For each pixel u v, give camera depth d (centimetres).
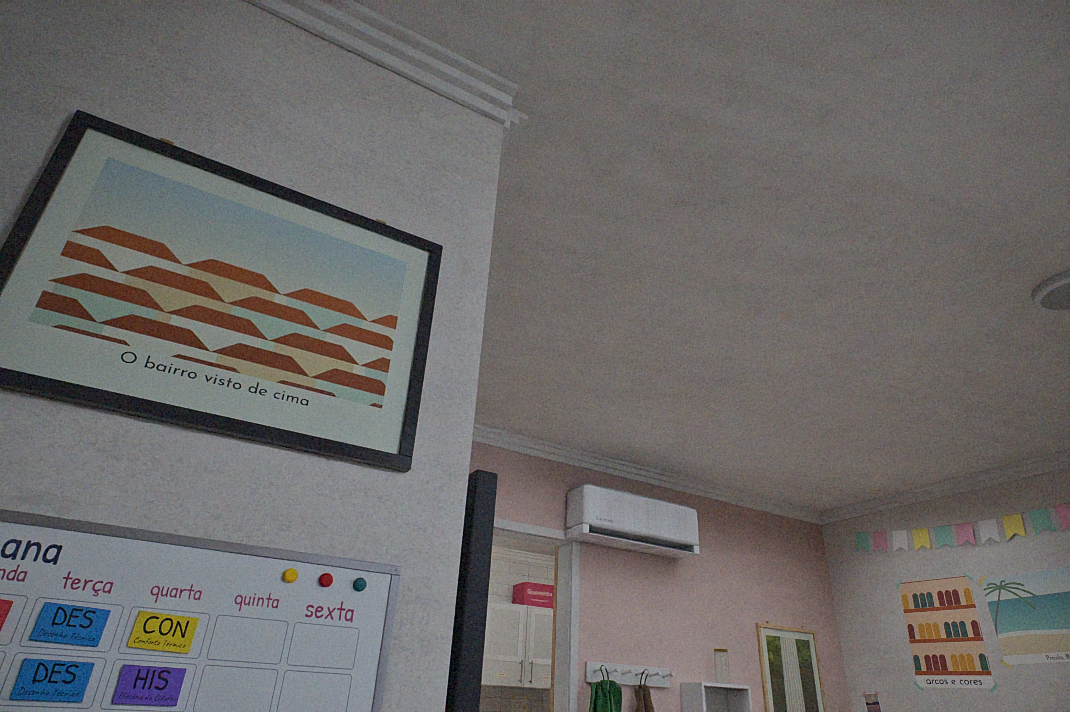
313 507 99.5
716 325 244.9
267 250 111.1
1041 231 191.8
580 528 335.5
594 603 340.2
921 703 368.3
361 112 135.1
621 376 285.0
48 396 87.0
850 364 267.0
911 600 388.6
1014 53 142.0
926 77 148.1
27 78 103.0
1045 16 134.4
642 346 261.1
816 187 179.9
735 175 177.2
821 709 388.8
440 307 125.9
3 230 92.8
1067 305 218.3
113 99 108.8
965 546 371.2
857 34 139.7
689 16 137.7
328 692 90.1
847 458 360.7
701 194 184.2
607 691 309.5
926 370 268.7
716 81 151.4
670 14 137.5
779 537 429.7
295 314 109.1
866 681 398.5
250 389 100.6
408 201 132.2
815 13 135.9
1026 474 353.1
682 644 358.0
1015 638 338.0
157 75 114.7
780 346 256.6
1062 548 331.4
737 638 379.0
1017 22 135.8
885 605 401.3
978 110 155.4
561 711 313.3
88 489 85.9
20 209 95.0
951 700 355.7
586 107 159.4
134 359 93.9
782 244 201.9
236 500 94.4
